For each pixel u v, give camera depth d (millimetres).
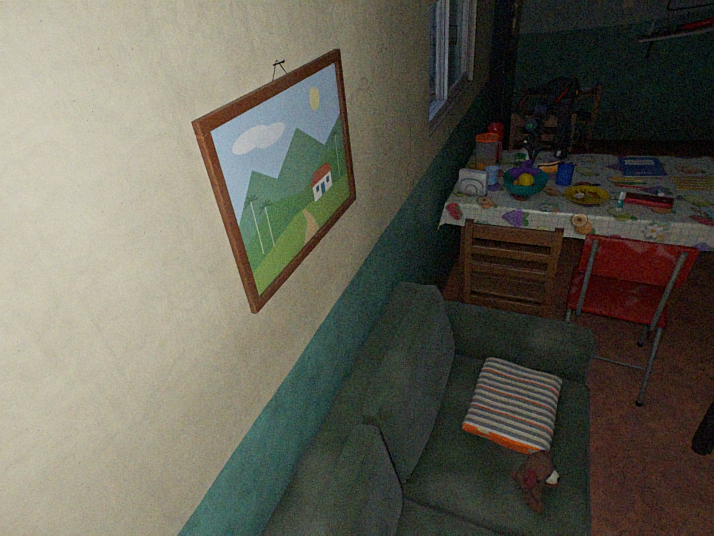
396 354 1508
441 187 2452
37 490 605
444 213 2408
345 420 1356
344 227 1360
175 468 833
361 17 1246
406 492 1520
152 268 713
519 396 1673
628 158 2542
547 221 2215
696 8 3966
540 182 2358
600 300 2101
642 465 1929
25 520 603
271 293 999
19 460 577
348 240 1402
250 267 912
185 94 719
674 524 1761
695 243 2012
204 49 742
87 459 660
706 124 4336
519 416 1606
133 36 623
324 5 1065
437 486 1511
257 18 853
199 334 838
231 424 976
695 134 4402
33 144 529
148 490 780
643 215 2075
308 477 1223
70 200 576
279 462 1209
